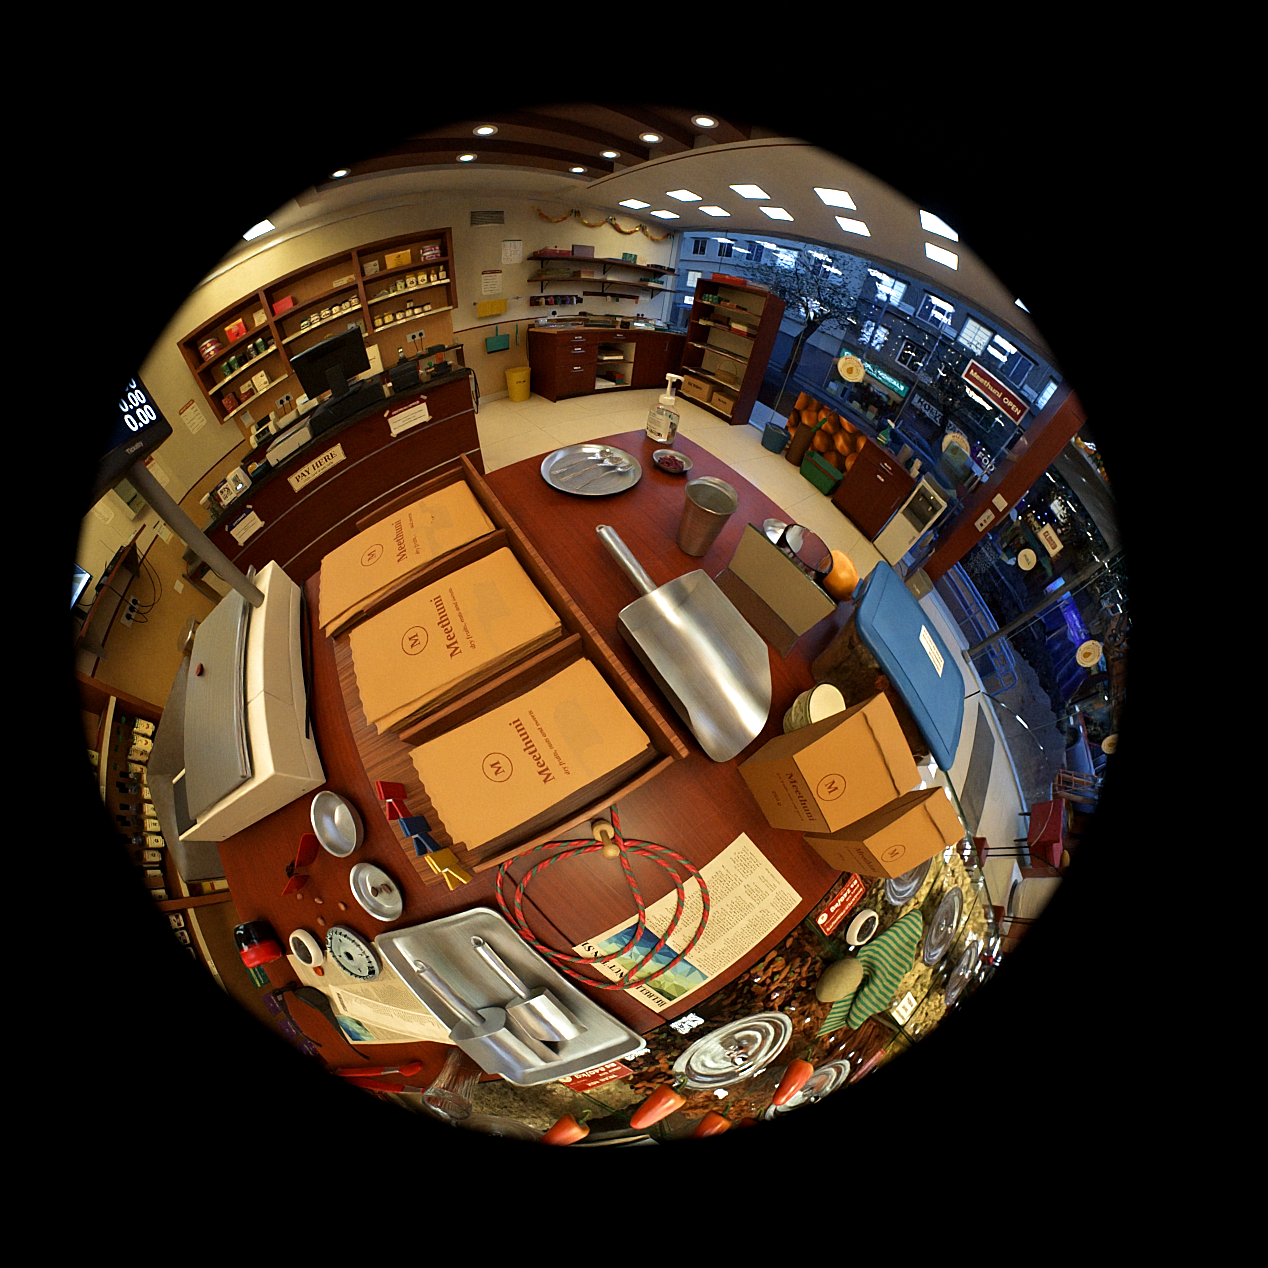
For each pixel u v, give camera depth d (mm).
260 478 664
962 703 195
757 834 260
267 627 232
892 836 137
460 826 212
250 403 782
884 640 232
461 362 1949
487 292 1463
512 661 338
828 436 2051
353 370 707
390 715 266
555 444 2146
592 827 261
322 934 113
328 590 339
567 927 201
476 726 262
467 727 260
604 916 211
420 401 1019
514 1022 98
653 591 307
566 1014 108
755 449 2461
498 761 248
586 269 1595
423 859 217
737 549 386
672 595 346
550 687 287
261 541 833
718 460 597
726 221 771
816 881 214
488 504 410
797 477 2310
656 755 301
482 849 236
